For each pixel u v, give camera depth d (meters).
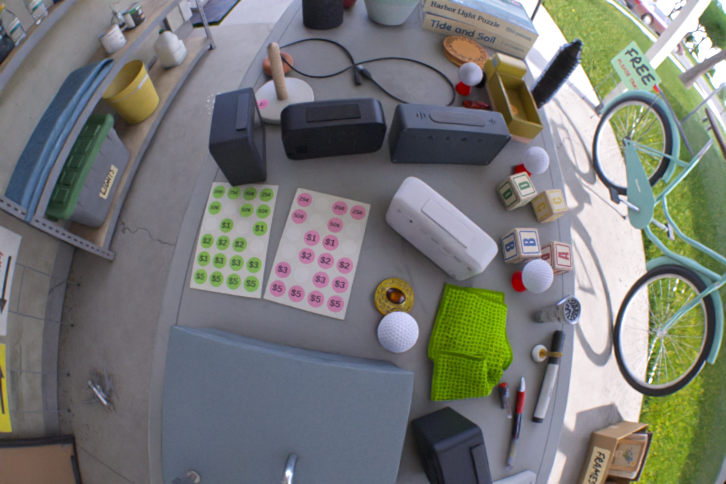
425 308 0.332
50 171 0.583
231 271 0.329
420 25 0.522
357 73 0.439
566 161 1.367
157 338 0.293
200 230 0.343
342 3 0.454
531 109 0.386
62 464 0.509
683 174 0.693
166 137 1.237
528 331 0.328
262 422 0.200
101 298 0.952
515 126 0.372
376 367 0.239
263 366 0.216
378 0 0.433
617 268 1.173
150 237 1.067
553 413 0.289
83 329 0.889
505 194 0.373
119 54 0.775
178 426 0.188
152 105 1.141
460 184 0.389
